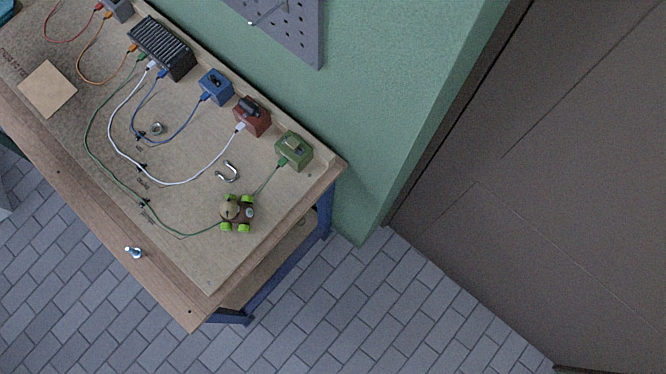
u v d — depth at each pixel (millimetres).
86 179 1157
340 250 1994
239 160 1167
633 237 823
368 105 851
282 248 1832
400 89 725
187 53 1183
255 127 1123
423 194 1451
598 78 616
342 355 1854
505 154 945
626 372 1342
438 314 1911
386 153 966
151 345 1849
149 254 1098
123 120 1199
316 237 1866
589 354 1458
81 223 2011
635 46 532
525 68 717
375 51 689
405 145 871
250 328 1883
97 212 1129
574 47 611
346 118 973
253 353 1850
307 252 1989
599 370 1508
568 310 1305
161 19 1252
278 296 1928
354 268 1970
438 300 1930
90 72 1247
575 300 1219
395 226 1942
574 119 715
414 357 1854
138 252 1082
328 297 1930
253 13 847
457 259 1685
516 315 1690
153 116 1203
